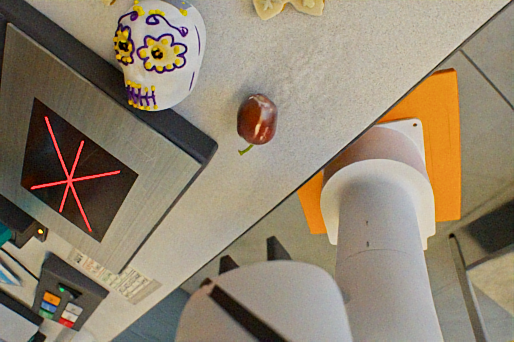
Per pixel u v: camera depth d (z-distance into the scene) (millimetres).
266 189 349
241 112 269
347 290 242
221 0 248
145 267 508
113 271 461
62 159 344
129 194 347
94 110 291
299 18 242
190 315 121
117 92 284
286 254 158
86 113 296
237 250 1847
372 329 193
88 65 282
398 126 358
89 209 384
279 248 152
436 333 192
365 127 281
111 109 286
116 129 298
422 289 217
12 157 369
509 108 1037
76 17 285
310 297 109
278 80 276
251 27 255
